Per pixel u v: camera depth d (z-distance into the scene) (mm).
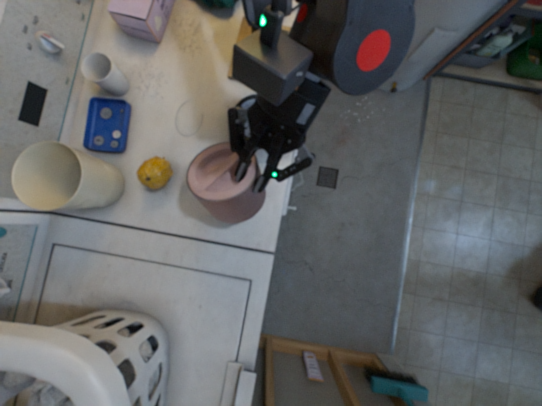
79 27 472
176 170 482
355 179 1409
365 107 1439
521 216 1394
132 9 443
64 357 228
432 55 1082
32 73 415
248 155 287
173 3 503
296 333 1348
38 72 423
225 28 503
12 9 381
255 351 458
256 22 377
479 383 1329
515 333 1348
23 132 416
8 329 242
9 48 384
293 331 1348
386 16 127
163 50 500
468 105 1441
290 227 1389
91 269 467
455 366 1336
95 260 469
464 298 1361
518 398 1324
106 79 432
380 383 969
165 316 461
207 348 457
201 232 474
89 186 379
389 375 1066
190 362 455
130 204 477
